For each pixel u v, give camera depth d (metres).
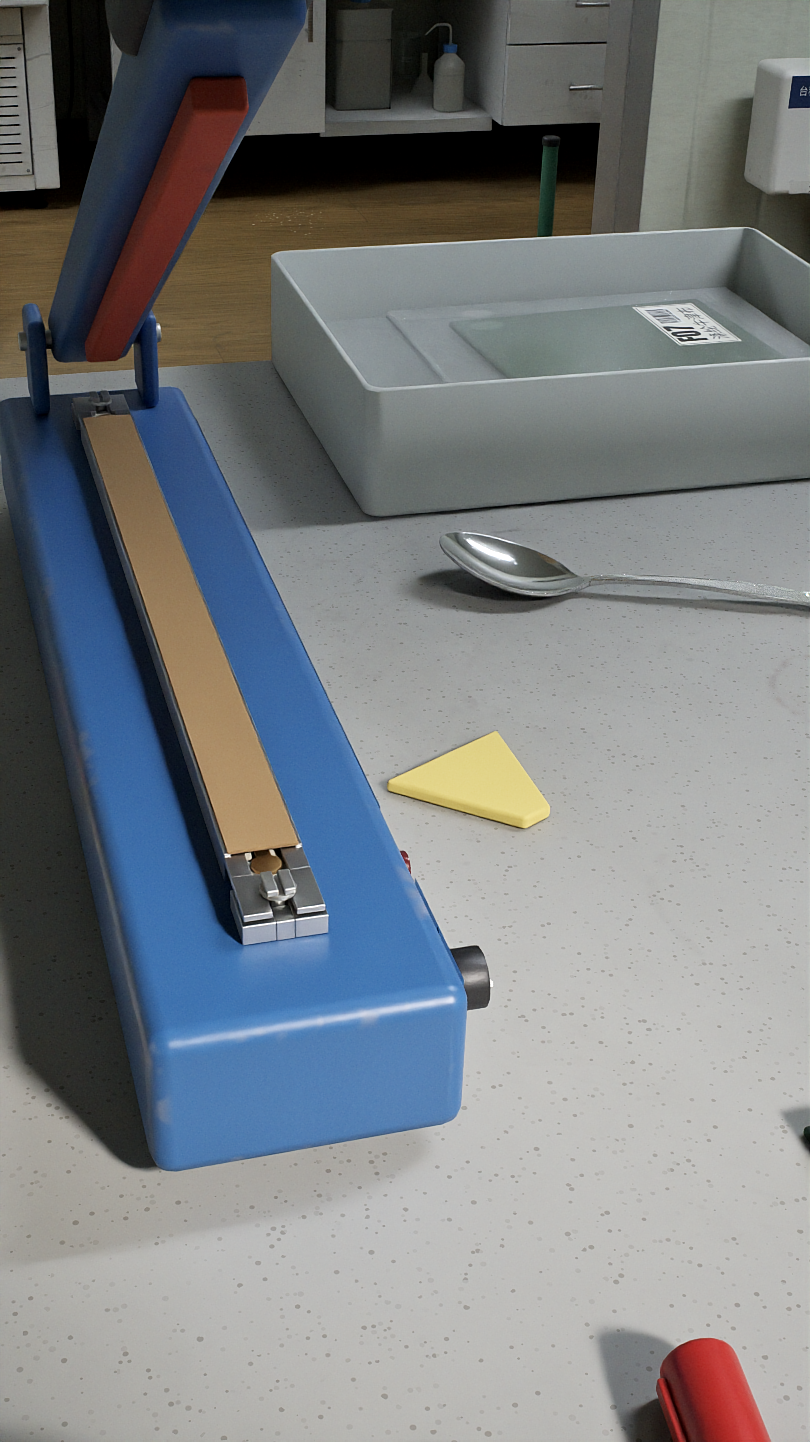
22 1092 0.476
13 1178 0.450
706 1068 0.492
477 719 0.645
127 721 0.538
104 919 0.494
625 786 0.611
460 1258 0.432
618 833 0.587
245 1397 0.396
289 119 4.194
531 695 0.661
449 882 0.561
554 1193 0.451
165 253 0.534
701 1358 0.387
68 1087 0.478
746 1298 0.424
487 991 0.469
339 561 0.751
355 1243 0.435
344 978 0.439
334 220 4.184
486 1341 0.411
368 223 4.171
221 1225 0.439
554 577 0.738
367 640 0.693
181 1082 0.425
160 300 3.657
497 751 0.618
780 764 0.626
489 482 0.791
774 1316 0.419
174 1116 0.430
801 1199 0.451
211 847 0.484
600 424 0.791
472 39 4.486
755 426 0.814
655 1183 0.455
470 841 0.581
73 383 0.916
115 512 0.640
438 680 0.669
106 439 0.697
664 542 0.776
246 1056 0.426
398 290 0.944
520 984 0.520
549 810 0.591
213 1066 0.425
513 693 0.662
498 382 0.768
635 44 2.027
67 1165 0.454
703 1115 0.476
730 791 0.610
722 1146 0.466
